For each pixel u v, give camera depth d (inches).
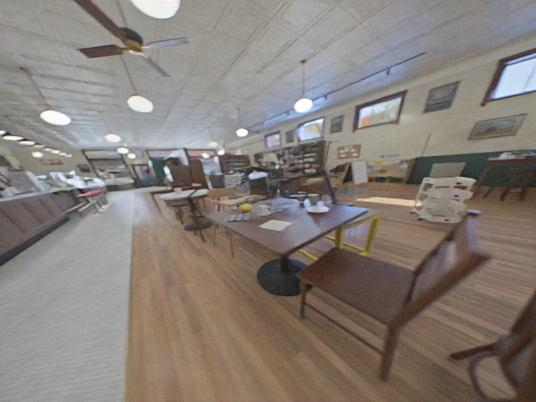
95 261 70.15
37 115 182.33
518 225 73.01
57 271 64.58
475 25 100.24
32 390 27.86
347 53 117.22
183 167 194.65
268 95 176.41
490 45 121.07
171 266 61.91
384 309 22.33
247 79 141.25
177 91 152.62
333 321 29.53
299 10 81.67
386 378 25.20
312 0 77.28
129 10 75.35
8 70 107.44
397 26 96.59
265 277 50.40
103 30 84.37
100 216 154.37
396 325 19.86
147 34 88.86
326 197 160.82
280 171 59.54
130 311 42.67
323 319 36.43
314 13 84.10
